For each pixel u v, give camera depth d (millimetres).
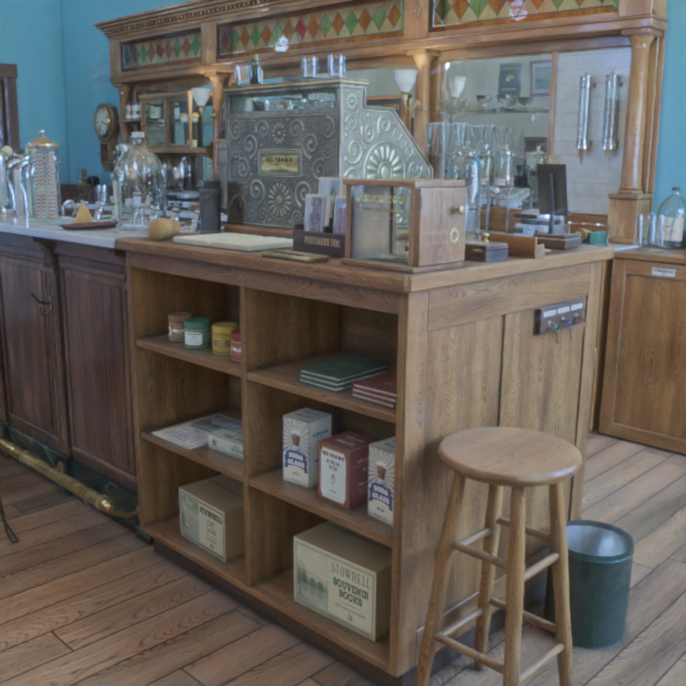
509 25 4388
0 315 3485
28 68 7914
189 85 6691
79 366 3044
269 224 2541
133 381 2637
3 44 7697
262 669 2154
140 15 6604
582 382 2426
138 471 2705
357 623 2130
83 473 3141
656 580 2626
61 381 3146
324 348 2423
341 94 2248
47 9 7946
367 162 2374
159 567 2690
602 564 2191
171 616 2400
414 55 4890
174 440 2563
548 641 2289
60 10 8043
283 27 5840
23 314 3324
